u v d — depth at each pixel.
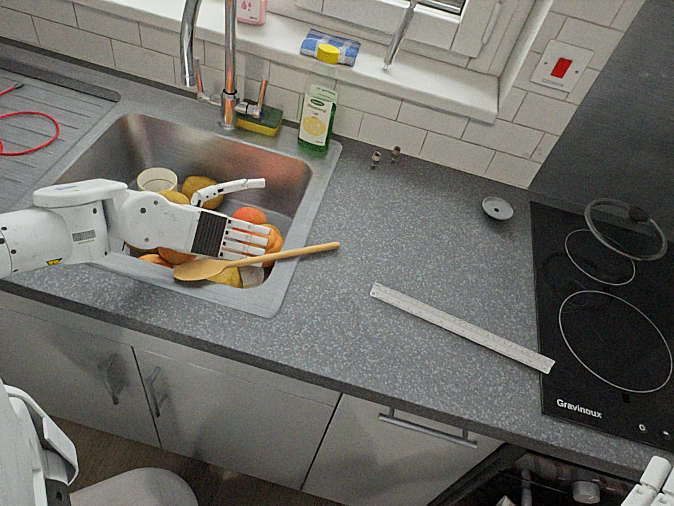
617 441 0.761
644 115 0.954
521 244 1.014
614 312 0.929
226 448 1.218
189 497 1.080
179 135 1.087
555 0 0.849
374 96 1.059
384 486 1.160
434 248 0.962
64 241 0.624
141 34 1.077
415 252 0.945
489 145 1.083
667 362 0.874
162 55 1.103
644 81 0.909
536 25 0.918
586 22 0.863
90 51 1.138
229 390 0.958
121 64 1.145
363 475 1.137
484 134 1.066
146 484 1.080
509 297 0.914
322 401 0.900
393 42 1.003
